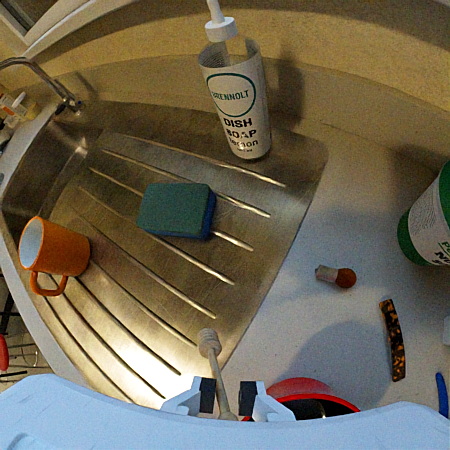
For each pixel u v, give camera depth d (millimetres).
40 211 659
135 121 387
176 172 312
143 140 355
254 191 268
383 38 128
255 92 179
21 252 239
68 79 492
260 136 239
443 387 121
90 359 251
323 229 233
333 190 244
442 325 154
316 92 231
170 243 275
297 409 167
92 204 345
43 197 657
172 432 56
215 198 275
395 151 234
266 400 89
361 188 234
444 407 109
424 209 141
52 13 289
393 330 165
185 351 227
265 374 199
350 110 225
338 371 179
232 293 236
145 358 235
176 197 258
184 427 59
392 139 220
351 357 180
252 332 219
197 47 264
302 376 188
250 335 218
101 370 242
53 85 387
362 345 180
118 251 296
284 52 213
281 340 208
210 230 265
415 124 177
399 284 188
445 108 141
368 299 195
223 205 274
